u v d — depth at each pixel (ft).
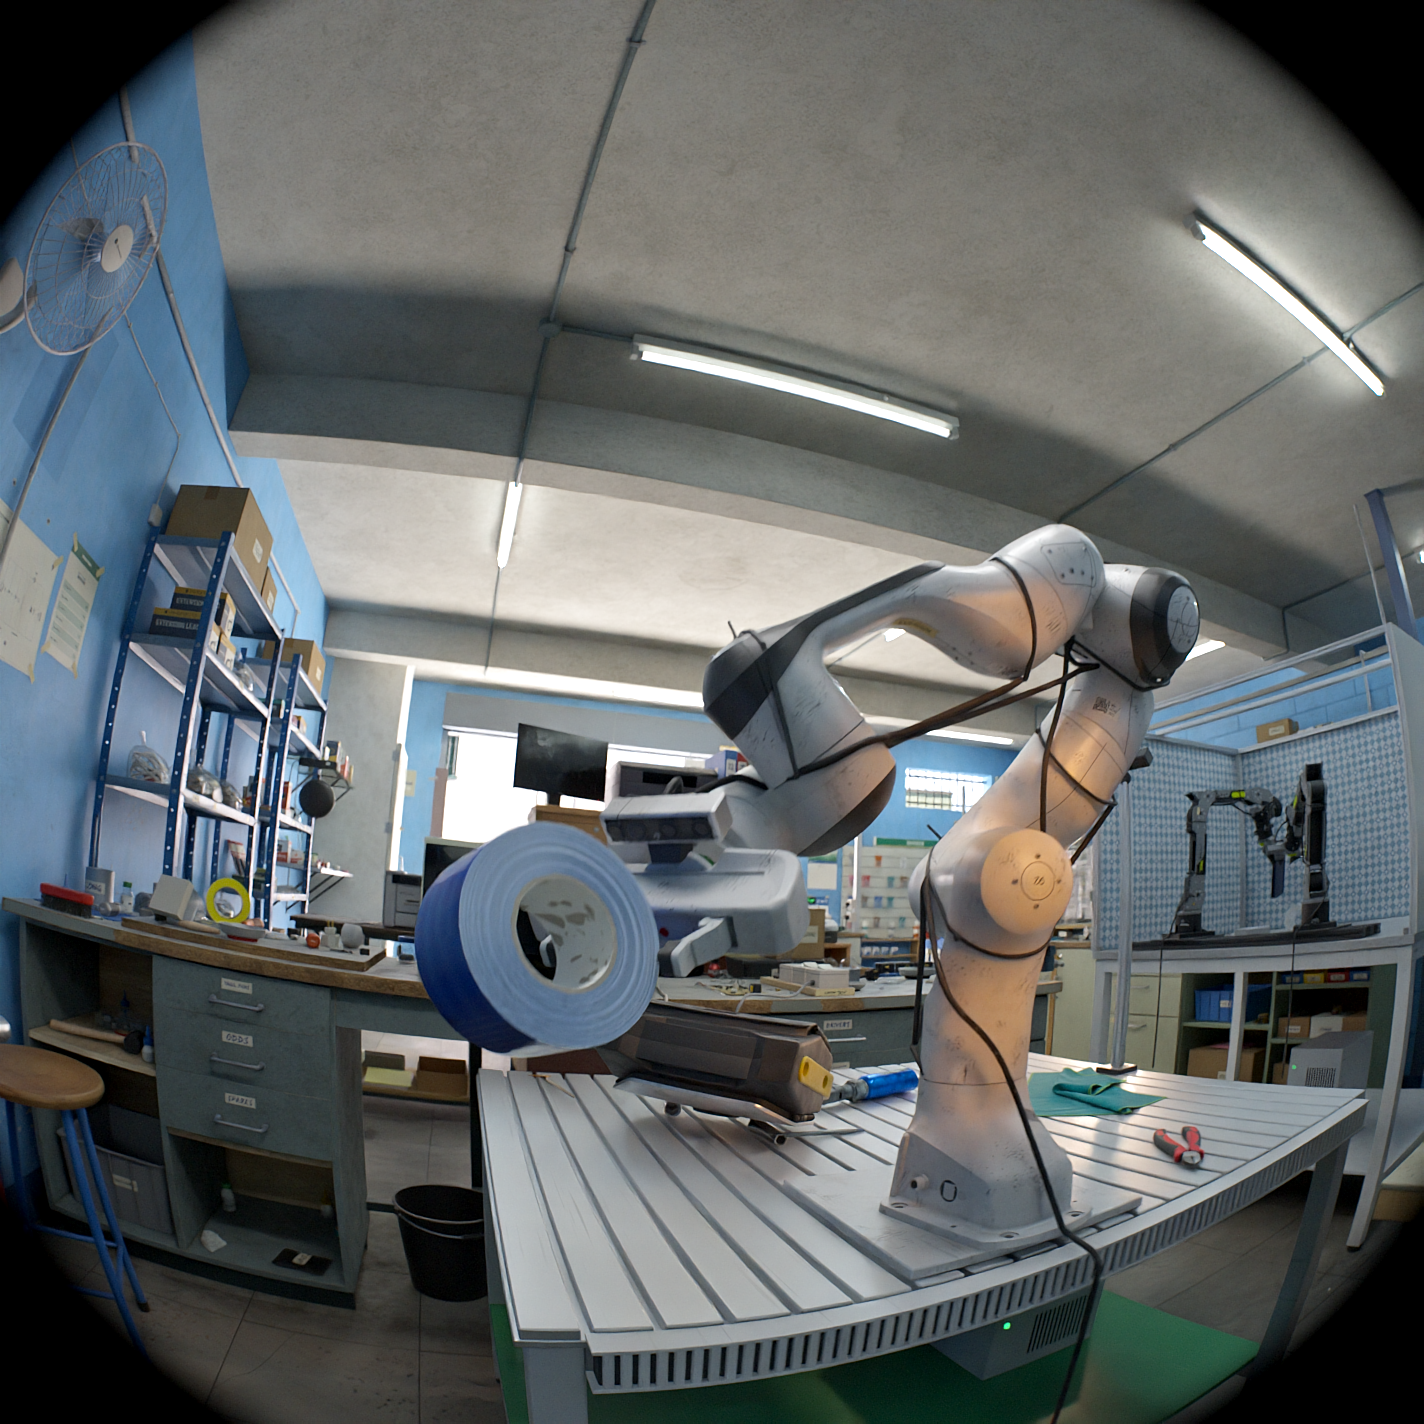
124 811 6.325
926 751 26.549
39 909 3.758
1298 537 10.454
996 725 21.125
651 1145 2.979
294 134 4.604
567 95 4.719
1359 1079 5.217
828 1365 1.380
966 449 9.784
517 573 14.522
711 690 2.058
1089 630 2.471
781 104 4.823
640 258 6.781
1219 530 10.802
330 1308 3.906
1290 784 8.580
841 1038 5.431
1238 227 4.980
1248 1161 2.036
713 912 1.606
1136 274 6.074
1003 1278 1.584
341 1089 4.563
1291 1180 5.594
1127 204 5.204
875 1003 5.508
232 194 5.116
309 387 8.262
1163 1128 2.585
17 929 3.975
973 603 2.176
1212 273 5.713
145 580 6.350
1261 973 9.926
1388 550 8.302
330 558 13.771
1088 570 2.271
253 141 4.535
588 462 9.161
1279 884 6.934
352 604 16.144
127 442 5.248
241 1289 3.709
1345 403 6.903
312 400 8.243
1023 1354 2.808
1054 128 4.577
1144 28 3.212
